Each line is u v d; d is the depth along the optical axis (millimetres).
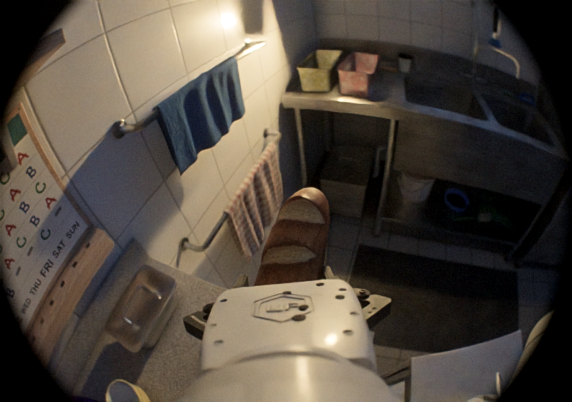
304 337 121
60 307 307
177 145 531
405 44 1268
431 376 380
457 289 1238
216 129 640
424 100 1305
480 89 1127
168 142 535
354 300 158
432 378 376
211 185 819
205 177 782
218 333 132
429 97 1277
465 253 1389
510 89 1069
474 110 1087
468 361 374
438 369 386
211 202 835
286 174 1411
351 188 1551
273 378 68
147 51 461
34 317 271
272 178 1022
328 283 188
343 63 1095
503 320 997
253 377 69
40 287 297
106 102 409
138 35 419
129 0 351
